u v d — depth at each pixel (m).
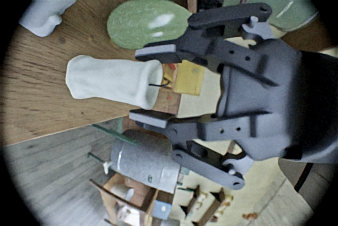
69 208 0.470
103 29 0.106
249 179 0.927
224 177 0.053
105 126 1.028
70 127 0.095
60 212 0.372
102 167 1.007
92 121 0.132
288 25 0.101
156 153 0.612
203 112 0.995
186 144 0.066
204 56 0.052
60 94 0.077
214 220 0.916
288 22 0.094
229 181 0.051
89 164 0.806
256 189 0.908
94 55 0.109
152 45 0.069
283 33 0.285
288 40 0.271
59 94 0.076
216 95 0.952
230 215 1.013
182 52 0.061
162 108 1.081
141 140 0.690
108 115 0.167
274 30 0.302
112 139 1.179
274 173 0.841
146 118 0.072
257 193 0.905
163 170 0.545
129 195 1.048
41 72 0.052
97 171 0.919
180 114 1.046
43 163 0.358
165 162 0.570
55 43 0.056
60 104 0.079
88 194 0.741
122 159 0.592
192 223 1.120
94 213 0.769
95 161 0.894
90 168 0.816
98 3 0.078
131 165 0.575
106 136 1.061
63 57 0.070
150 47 0.066
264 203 0.795
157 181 0.538
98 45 0.109
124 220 1.585
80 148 0.703
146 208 0.689
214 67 0.063
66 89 0.084
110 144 1.147
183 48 0.056
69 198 0.504
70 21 0.060
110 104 0.168
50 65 0.059
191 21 0.051
